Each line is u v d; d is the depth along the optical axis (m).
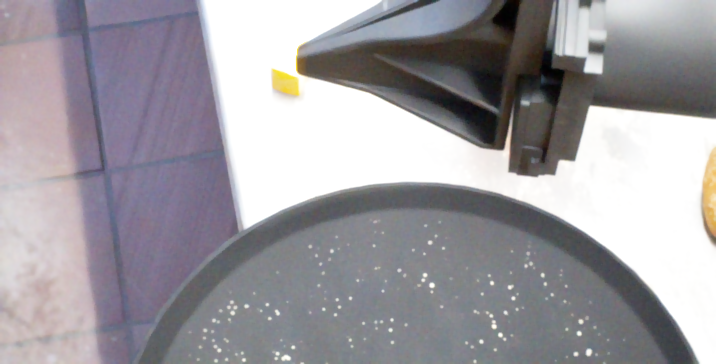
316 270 0.961
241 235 0.960
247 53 1.032
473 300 0.954
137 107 2.059
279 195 0.986
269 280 0.958
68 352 1.906
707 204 0.968
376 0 1.052
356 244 0.970
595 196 0.987
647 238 0.974
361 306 0.951
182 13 2.127
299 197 0.985
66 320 1.924
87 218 1.986
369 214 0.979
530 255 0.967
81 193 2.002
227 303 0.951
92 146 2.032
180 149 2.032
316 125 1.008
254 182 0.989
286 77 1.001
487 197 0.975
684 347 0.931
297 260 0.964
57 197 1.999
